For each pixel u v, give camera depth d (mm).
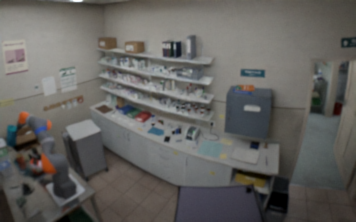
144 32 2768
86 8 3056
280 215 933
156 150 1974
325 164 1490
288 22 1634
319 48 1419
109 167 2205
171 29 2487
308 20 1507
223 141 1817
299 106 1475
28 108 1954
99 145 2125
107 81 3298
